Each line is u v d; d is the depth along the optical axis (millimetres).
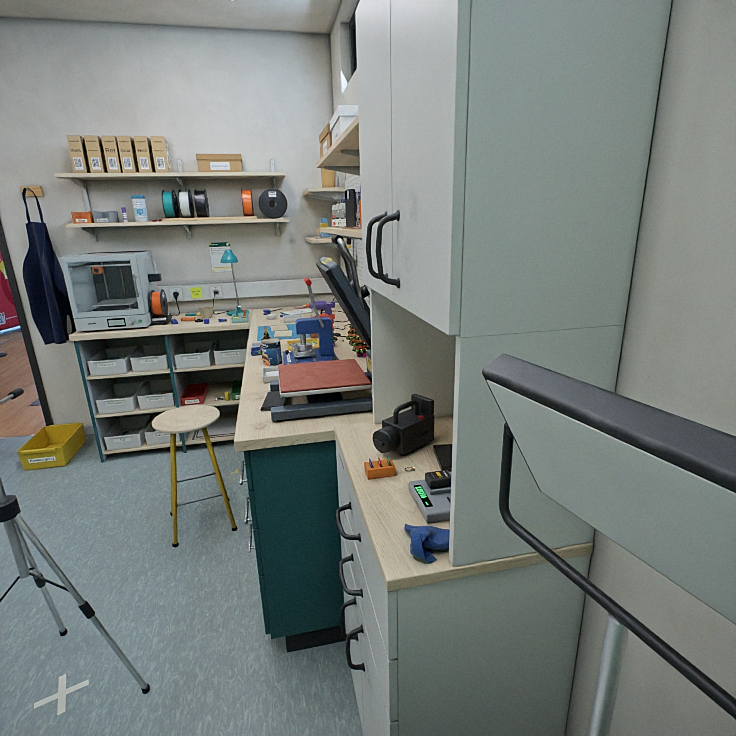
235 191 3332
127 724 1497
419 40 694
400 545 873
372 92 995
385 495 1033
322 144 2275
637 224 694
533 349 720
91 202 3165
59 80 2933
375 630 968
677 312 645
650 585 740
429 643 857
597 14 594
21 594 2043
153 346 3380
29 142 2995
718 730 640
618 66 619
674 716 715
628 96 634
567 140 634
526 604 880
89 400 3034
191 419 2282
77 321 2896
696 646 664
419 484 1028
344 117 1747
